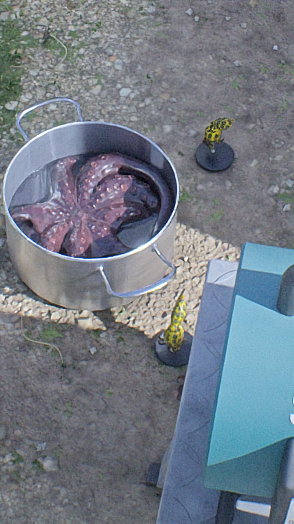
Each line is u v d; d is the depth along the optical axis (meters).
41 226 1.925
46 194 1.978
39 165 2.006
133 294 1.792
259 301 1.055
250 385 1.030
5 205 1.872
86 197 1.960
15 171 1.950
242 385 1.030
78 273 1.843
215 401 1.034
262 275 1.076
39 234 1.917
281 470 1.015
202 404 1.272
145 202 1.959
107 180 1.968
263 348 1.035
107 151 2.023
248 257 1.096
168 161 1.935
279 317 1.047
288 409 1.027
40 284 1.899
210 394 1.280
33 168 1.998
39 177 1.999
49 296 1.909
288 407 1.027
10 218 1.858
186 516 1.195
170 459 1.234
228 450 1.043
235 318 1.046
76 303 1.900
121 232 1.938
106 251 1.902
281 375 1.029
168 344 1.845
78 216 1.941
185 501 1.205
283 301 1.036
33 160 1.985
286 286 1.021
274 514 1.040
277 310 1.051
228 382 1.032
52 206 1.946
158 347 1.883
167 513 1.196
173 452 1.238
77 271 1.839
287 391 1.027
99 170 1.982
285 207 2.055
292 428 1.028
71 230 1.925
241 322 1.045
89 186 1.968
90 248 1.902
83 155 2.028
